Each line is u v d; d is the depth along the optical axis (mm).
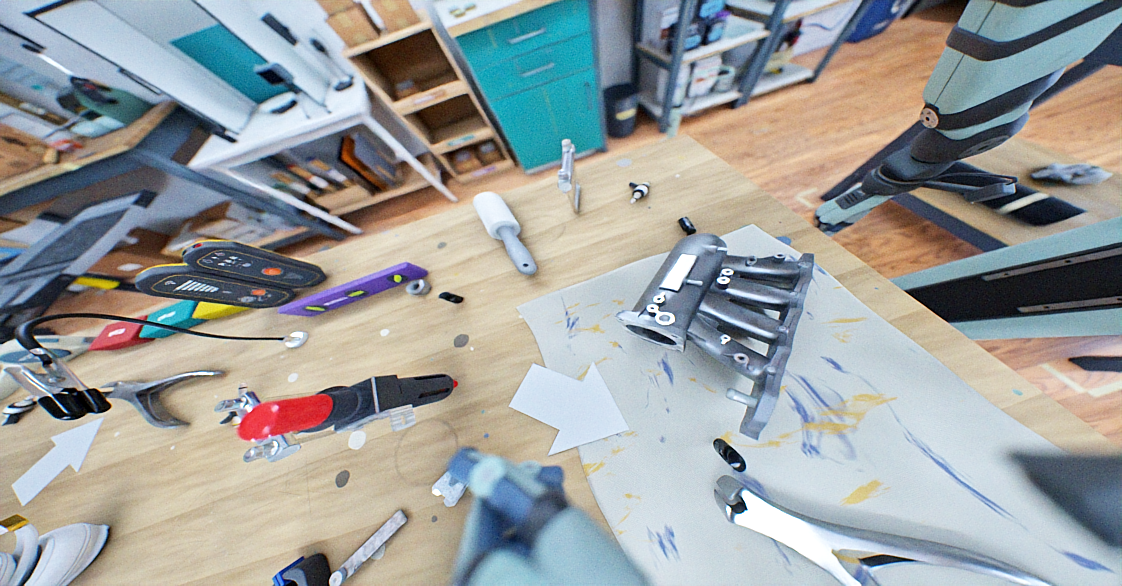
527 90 1231
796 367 239
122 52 929
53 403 185
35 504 320
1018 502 176
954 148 260
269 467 287
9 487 340
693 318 226
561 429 249
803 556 182
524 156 1588
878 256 1066
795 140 1478
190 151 1467
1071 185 842
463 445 261
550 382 273
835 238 1140
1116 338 804
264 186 1318
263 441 212
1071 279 349
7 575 232
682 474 217
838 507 191
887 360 229
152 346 426
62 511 308
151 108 1207
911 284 533
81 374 424
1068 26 157
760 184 1368
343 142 1486
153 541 271
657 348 271
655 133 1755
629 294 308
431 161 1730
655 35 1418
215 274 328
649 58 1474
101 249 914
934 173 294
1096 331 344
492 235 370
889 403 214
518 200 435
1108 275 323
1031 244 379
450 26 936
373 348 341
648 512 209
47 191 1080
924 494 186
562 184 310
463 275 374
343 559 232
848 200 375
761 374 196
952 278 468
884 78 1596
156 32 1029
